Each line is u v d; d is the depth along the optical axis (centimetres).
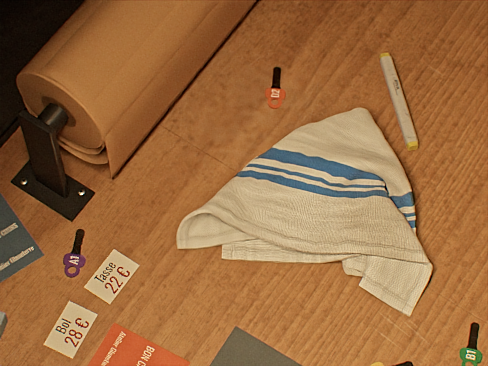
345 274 111.3
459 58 123.8
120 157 110.8
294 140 113.5
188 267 111.0
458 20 126.2
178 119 118.7
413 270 110.2
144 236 112.3
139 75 105.1
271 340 107.8
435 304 110.2
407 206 111.7
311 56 123.1
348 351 107.6
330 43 124.0
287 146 113.2
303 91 121.0
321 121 115.2
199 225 112.6
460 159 117.9
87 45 102.4
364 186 112.2
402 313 109.6
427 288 111.0
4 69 228.4
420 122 119.8
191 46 111.8
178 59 110.5
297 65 122.5
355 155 111.7
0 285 109.3
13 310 108.2
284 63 122.5
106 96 102.6
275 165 112.5
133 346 106.8
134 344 106.9
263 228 111.2
